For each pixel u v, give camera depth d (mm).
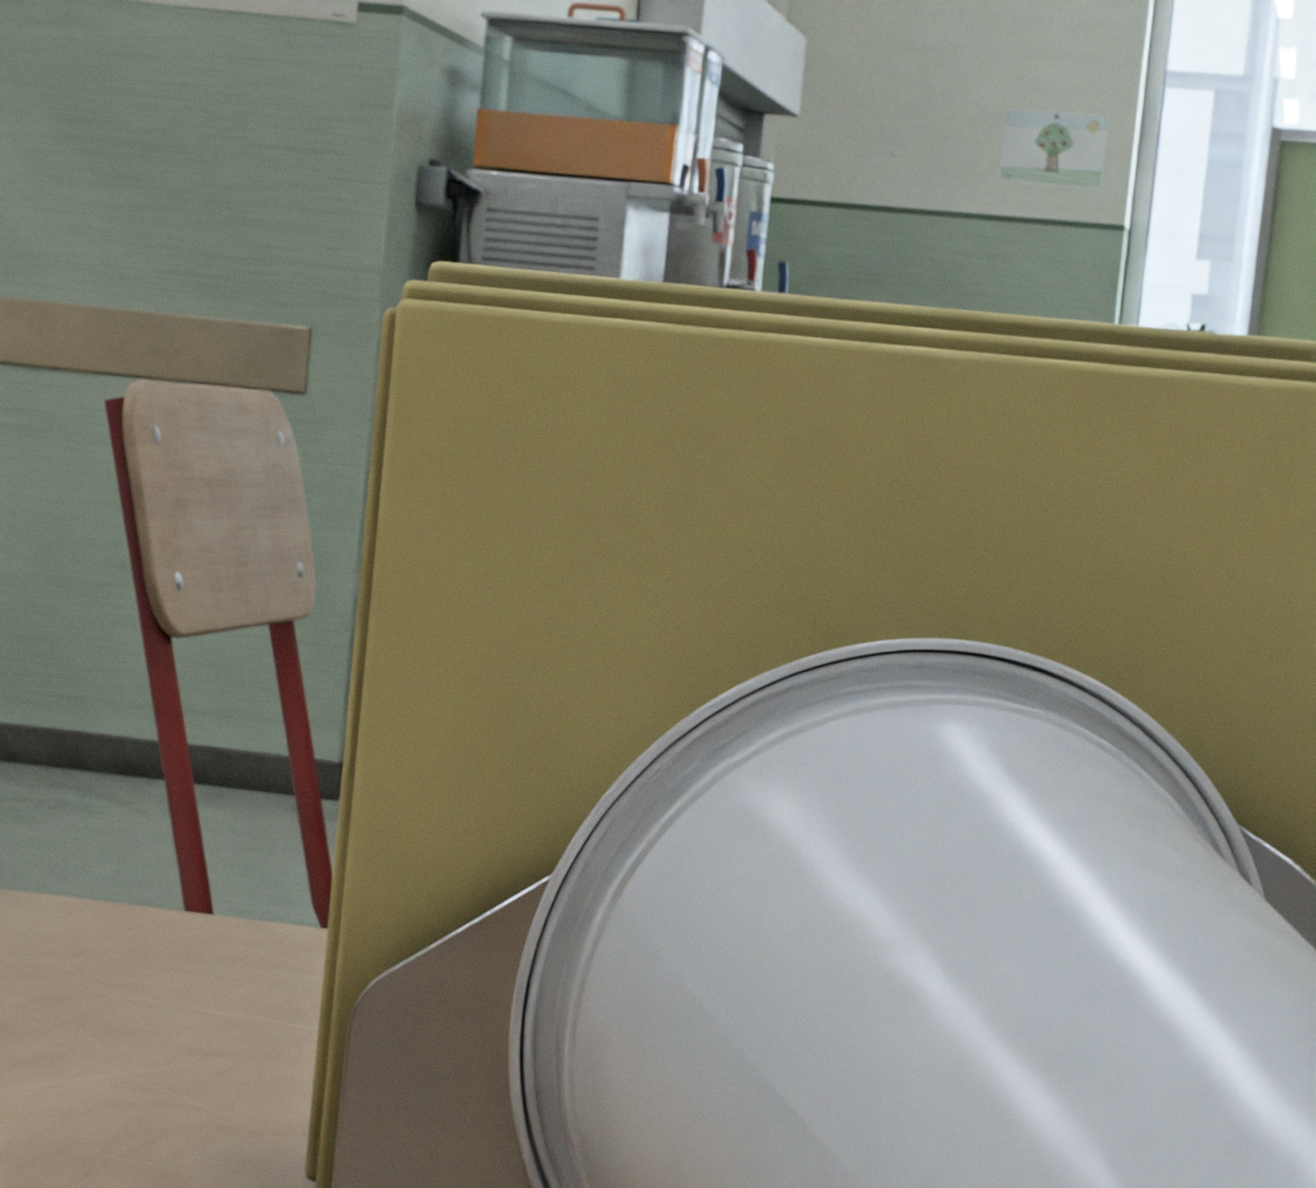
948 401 395
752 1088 287
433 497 402
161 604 1961
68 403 5961
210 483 2083
